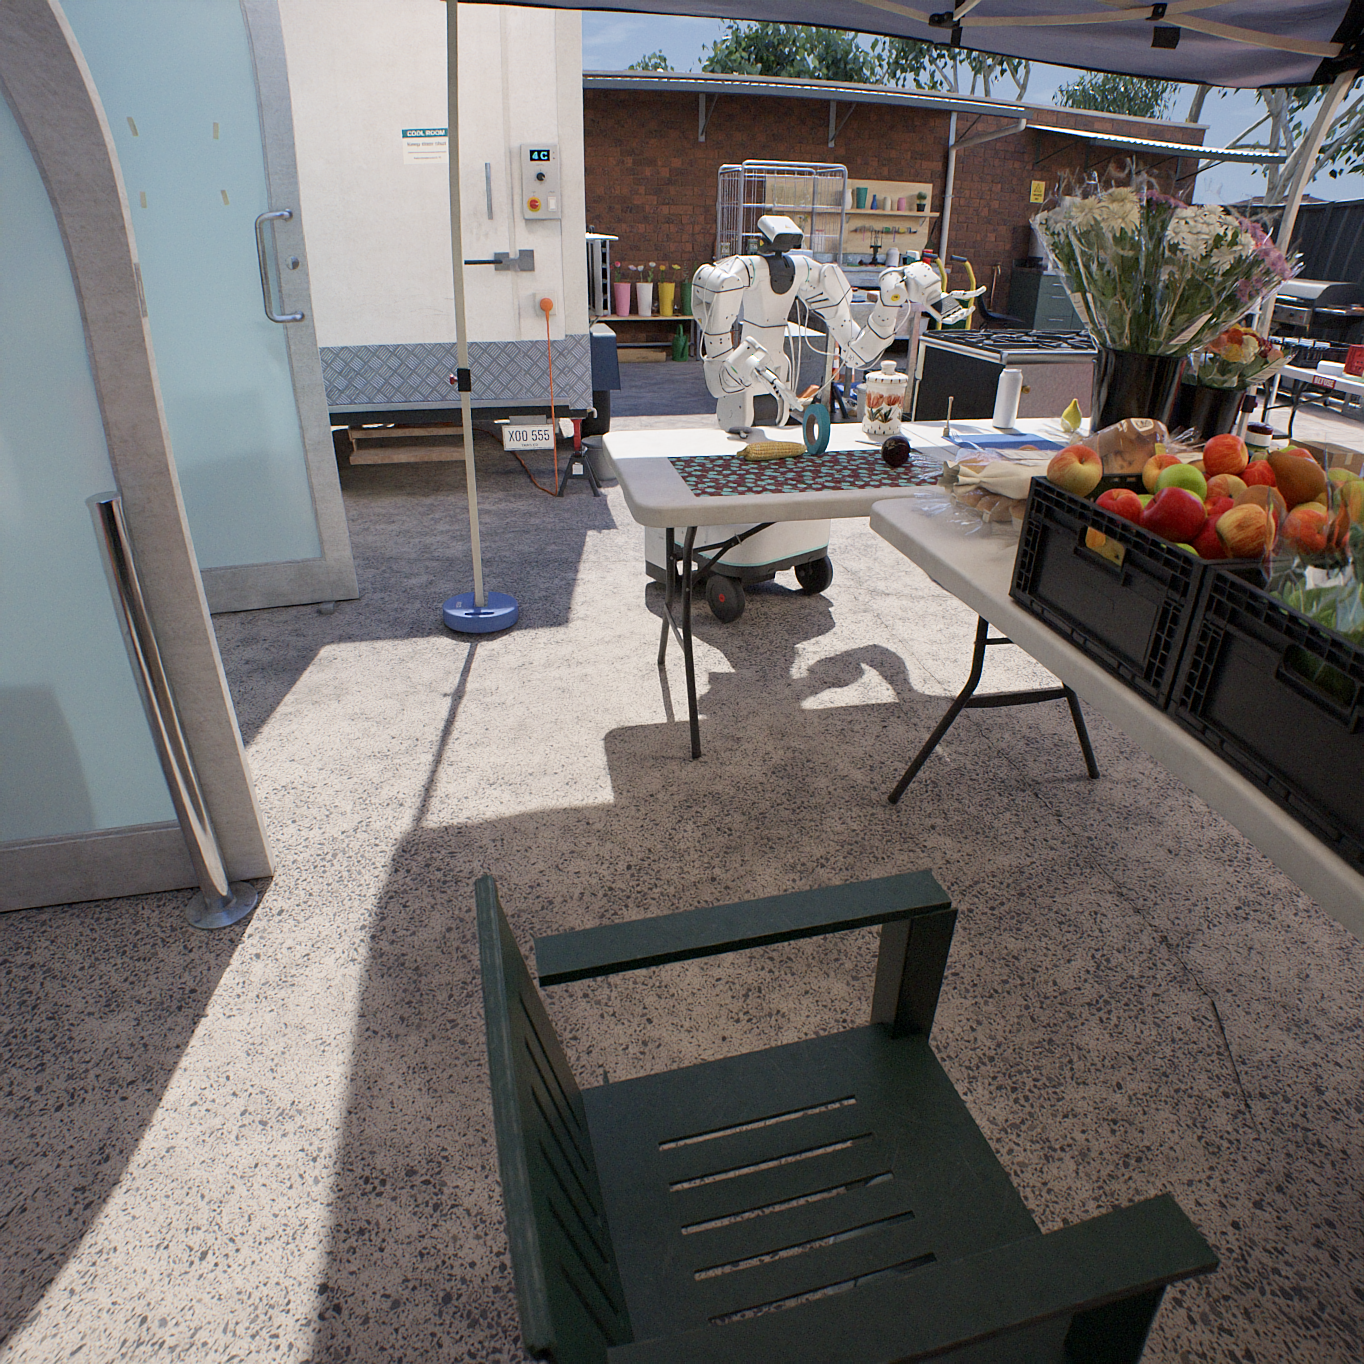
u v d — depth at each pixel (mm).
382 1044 1518
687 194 8400
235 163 2531
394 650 2893
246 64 2420
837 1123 942
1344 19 2788
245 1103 1392
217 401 2834
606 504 4390
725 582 3042
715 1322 1113
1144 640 1141
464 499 4431
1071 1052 1512
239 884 1865
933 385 3581
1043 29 2617
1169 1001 1608
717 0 2436
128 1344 1082
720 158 8306
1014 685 2726
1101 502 1213
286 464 2992
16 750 1620
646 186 8297
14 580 1484
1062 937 1766
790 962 1702
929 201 8865
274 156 2543
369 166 3658
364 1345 1070
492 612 3015
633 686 2689
